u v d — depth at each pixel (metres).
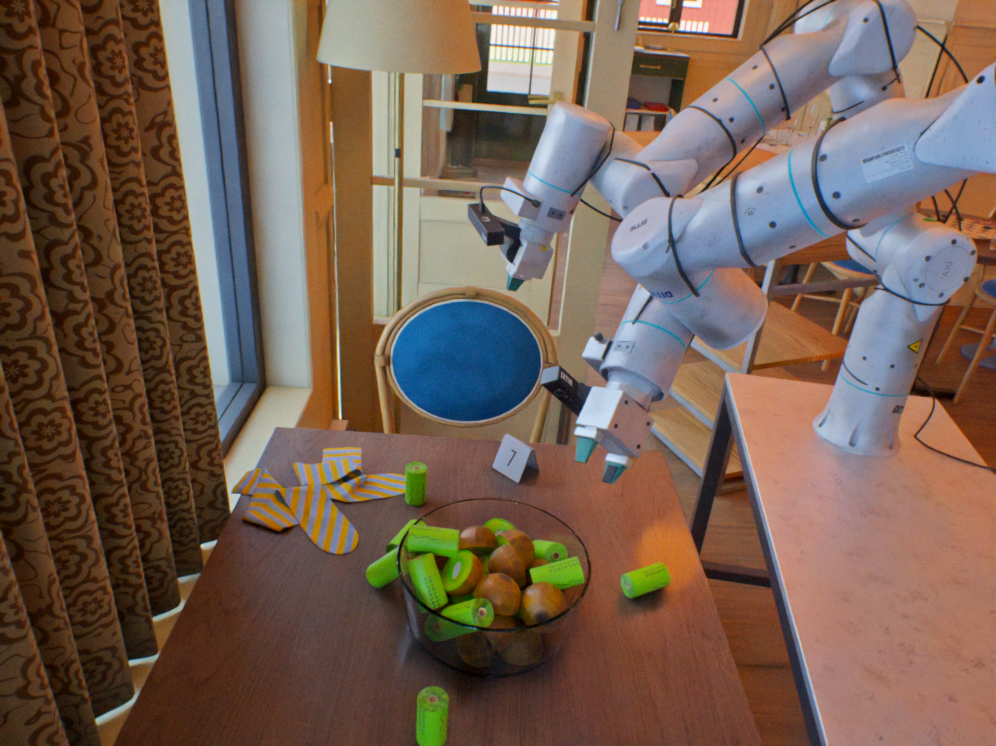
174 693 0.847
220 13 1.392
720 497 2.528
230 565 1.031
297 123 1.536
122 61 0.874
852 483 1.323
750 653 1.934
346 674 0.886
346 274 2.043
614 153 1.191
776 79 1.081
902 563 1.140
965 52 3.748
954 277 1.252
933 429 1.516
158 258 1.057
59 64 0.786
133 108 0.904
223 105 1.468
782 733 1.730
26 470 0.734
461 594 0.895
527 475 1.270
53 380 0.785
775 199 0.788
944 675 0.953
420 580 0.879
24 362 0.759
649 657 0.942
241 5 1.435
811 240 0.806
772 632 2.004
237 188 1.544
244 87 1.504
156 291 1.007
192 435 1.202
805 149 0.773
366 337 2.131
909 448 1.443
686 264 0.880
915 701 0.913
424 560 0.881
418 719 0.796
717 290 0.927
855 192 0.739
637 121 6.346
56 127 0.752
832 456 1.397
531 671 0.910
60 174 0.767
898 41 1.066
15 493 0.734
